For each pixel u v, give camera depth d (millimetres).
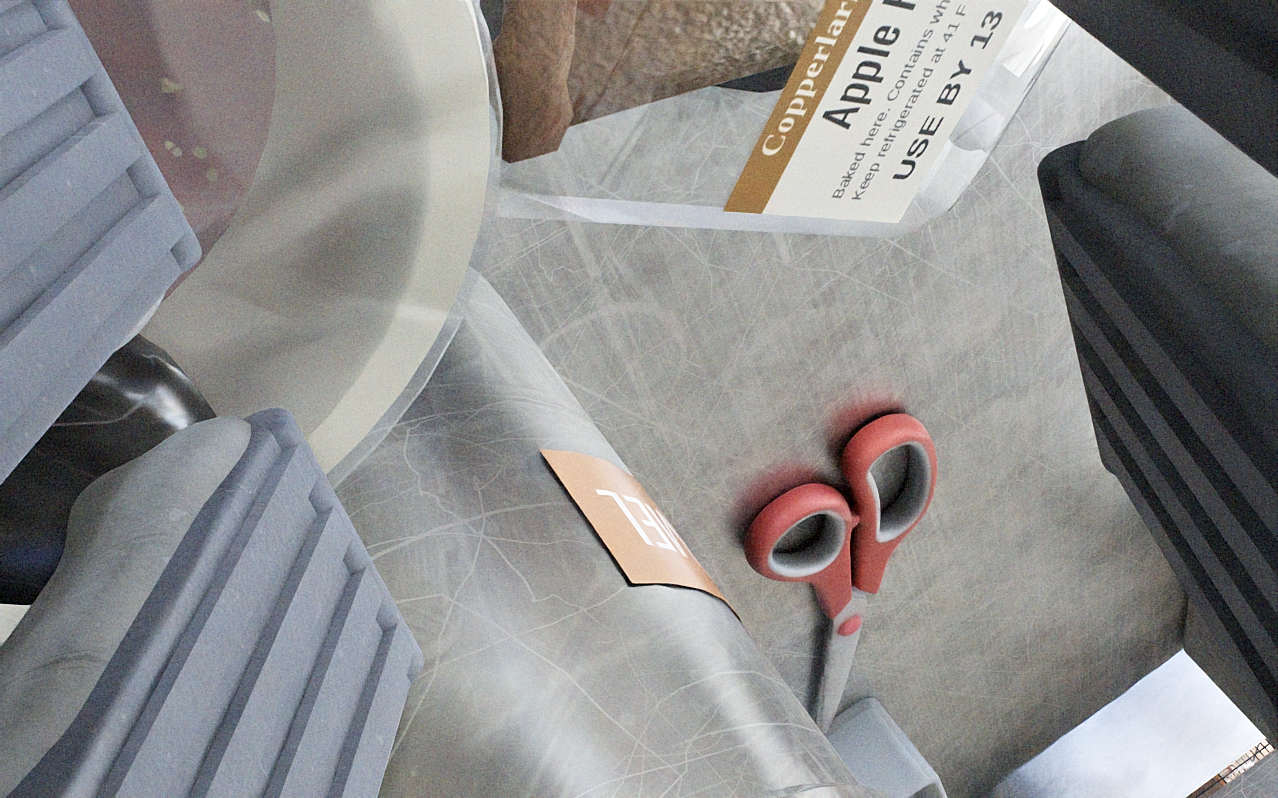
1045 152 412
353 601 85
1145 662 858
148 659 64
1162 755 1258
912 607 602
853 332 425
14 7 68
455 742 219
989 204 415
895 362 451
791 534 496
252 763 69
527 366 290
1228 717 1292
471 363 277
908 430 465
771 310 395
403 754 220
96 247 69
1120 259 65
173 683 64
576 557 245
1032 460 560
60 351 63
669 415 405
